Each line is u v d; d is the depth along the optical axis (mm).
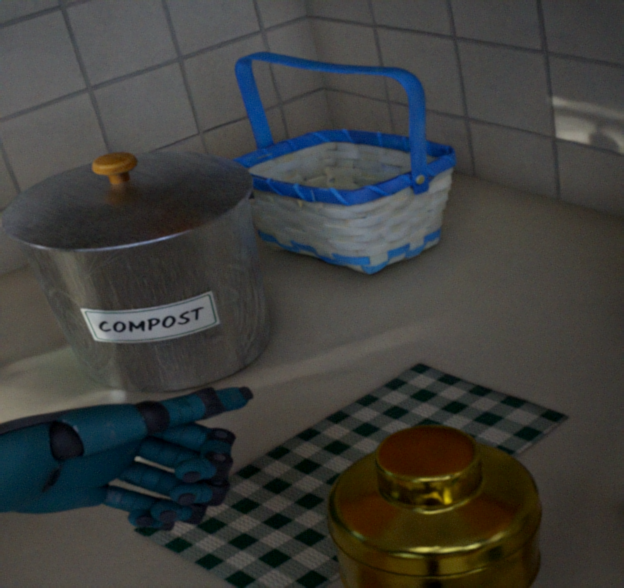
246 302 915
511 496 496
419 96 946
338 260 1042
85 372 976
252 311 928
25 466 552
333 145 1155
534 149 1111
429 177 1001
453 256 1056
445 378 872
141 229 839
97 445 567
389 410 847
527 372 861
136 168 923
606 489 717
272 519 757
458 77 1142
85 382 971
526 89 1074
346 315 994
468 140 1183
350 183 1152
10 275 1193
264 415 878
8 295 1150
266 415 877
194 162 926
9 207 934
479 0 1057
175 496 568
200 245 853
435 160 1005
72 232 854
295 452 821
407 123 1249
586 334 892
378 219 995
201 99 1247
